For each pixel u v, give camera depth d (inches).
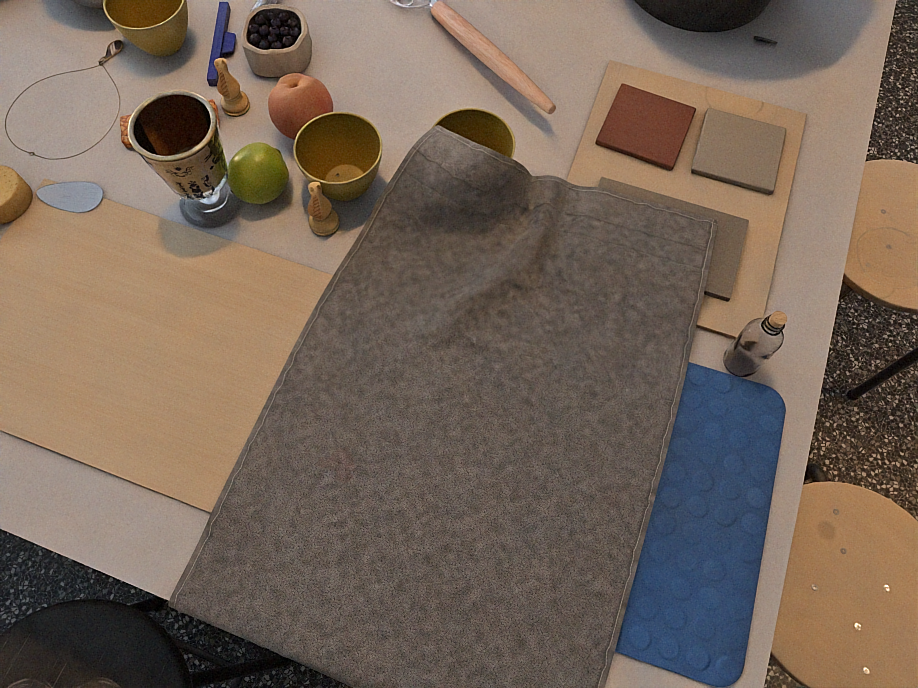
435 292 32.41
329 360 31.20
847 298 67.23
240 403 30.57
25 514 28.87
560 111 36.89
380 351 31.37
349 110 36.83
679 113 36.14
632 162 35.40
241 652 55.19
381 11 39.47
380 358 31.25
